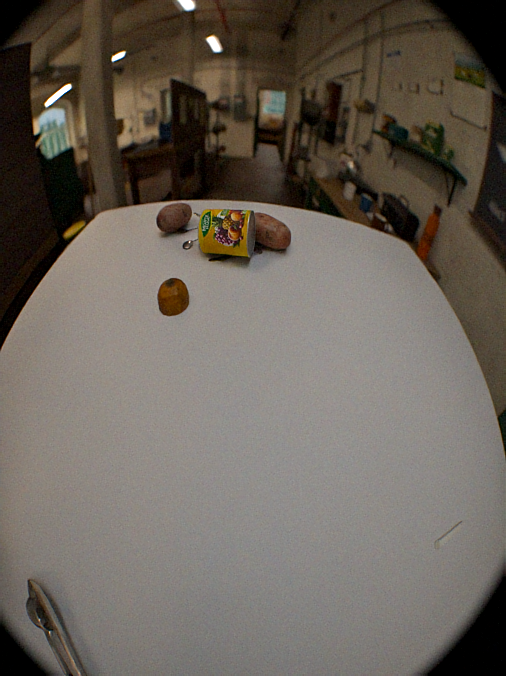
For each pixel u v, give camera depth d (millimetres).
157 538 147
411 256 537
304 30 2357
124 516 153
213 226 355
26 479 136
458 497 127
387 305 357
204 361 268
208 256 411
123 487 170
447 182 595
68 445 182
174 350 275
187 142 1972
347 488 177
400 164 1028
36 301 331
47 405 204
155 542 144
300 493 179
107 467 179
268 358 274
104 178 1365
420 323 335
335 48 1450
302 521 162
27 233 414
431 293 416
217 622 102
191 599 115
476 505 100
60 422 195
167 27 2648
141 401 229
